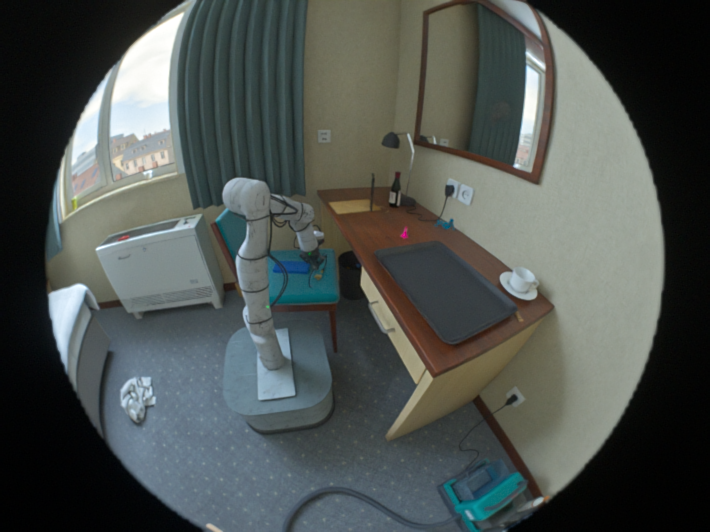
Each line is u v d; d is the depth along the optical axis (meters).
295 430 0.861
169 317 1.350
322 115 1.219
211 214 1.311
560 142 0.465
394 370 1.192
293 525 0.467
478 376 0.667
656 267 0.171
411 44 0.964
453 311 0.566
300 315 1.513
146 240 1.021
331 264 1.228
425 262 0.760
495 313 0.558
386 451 0.813
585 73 0.228
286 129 1.074
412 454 0.795
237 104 0.914
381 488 0.660
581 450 0.296
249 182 0.479
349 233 0.924
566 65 0.290
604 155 0.324
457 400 0.800
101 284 1.149
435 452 0.793
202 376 1.035
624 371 0.259
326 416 0.904
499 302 0.596
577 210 0.471
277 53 0.851
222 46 0.691
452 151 0.926
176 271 1.198
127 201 1.008
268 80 0.890
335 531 0.463
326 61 1.030
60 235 0.691
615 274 0.359
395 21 0.946
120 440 0.451
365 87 1.189
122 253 0.976
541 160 0.538
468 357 0.451
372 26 0.947
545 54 0.333
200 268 1.254
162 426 0.709
